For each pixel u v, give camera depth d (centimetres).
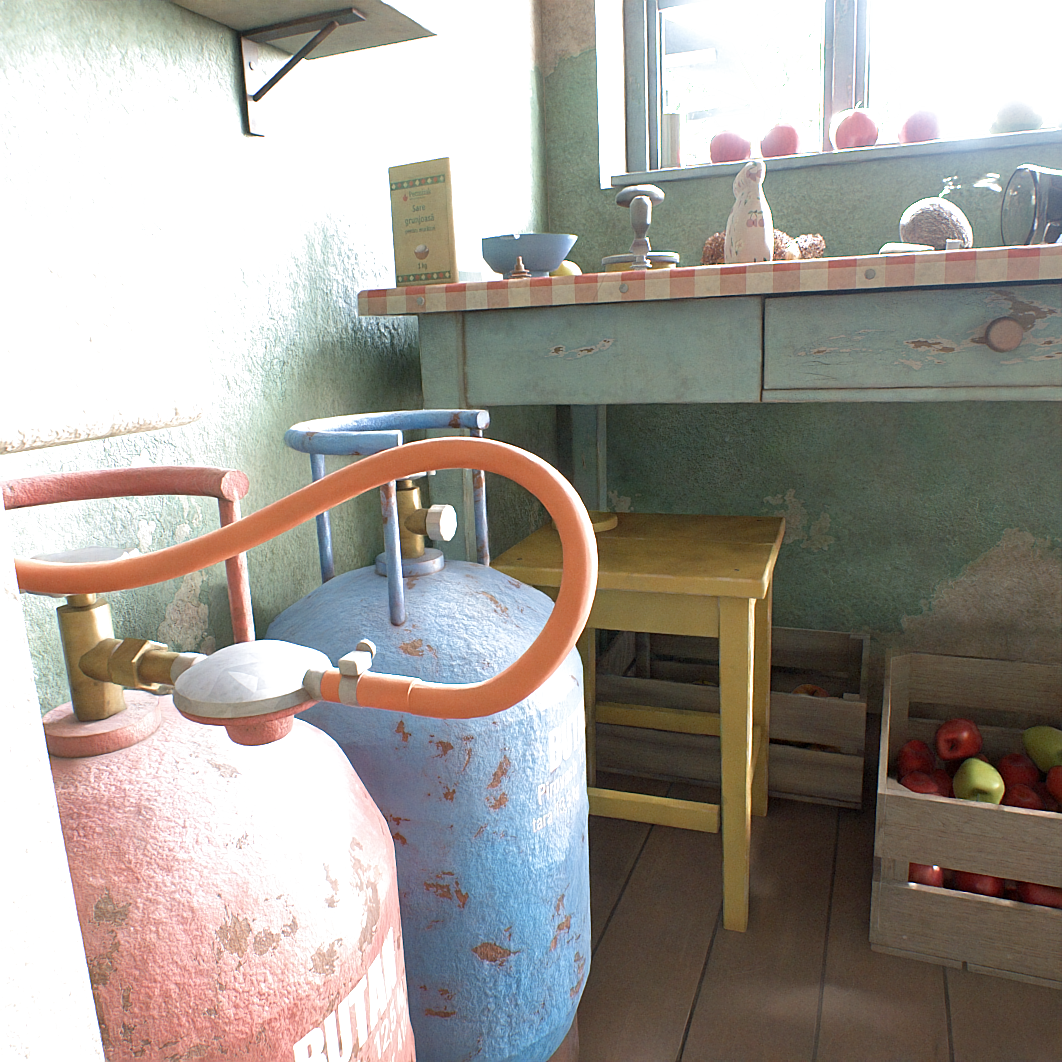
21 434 9.1
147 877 38.9
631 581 97.0
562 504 38.2
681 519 122.1
